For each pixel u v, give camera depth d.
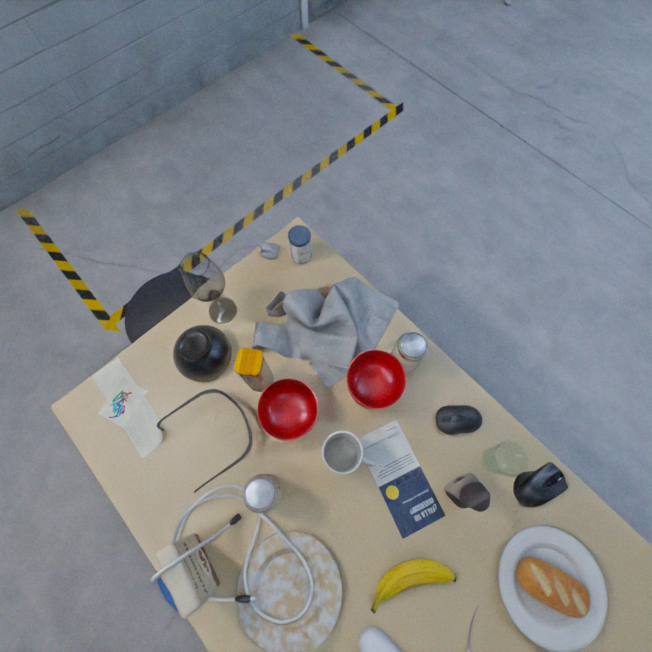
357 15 2.558
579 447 1.561
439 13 2.562
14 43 1.581
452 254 1.890
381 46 2.445
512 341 1.726
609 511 0.804
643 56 2.400
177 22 1.958
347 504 0.811
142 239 1.929
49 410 1.623
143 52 1.944
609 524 0.795
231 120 2.219
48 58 1.693
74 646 1.329
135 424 0.872
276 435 0.826
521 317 1.768
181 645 1.329
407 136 2.168
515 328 1.749
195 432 0.865
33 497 1.501
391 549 0.780
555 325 1.753
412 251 1.897
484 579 0.761
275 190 2.035
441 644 0.723
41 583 1.397
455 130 2.183
